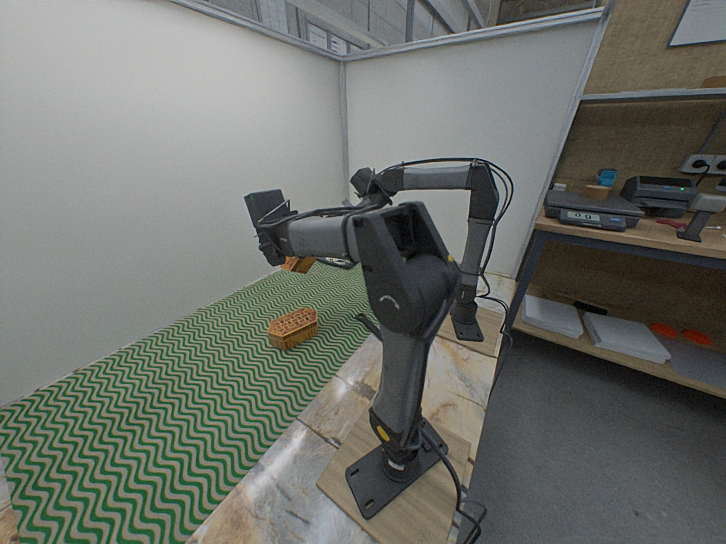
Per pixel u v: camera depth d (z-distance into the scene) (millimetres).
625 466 1048
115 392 571
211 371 623
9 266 500
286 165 985
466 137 941
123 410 535
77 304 597
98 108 541
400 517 382
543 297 1709
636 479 1009
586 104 1350
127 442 480
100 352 658
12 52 440
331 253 311
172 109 645
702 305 1466
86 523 380
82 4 487
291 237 365
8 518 385
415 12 2778
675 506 936
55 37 472
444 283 247
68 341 601
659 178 1206
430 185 629
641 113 1281
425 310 227
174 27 606
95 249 597
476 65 838
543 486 987
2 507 396
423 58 911
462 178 584
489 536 863
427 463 436
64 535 369
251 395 567
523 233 972
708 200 877
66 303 581
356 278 1029
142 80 585
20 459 453
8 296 509
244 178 856
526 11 6432
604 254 1606
